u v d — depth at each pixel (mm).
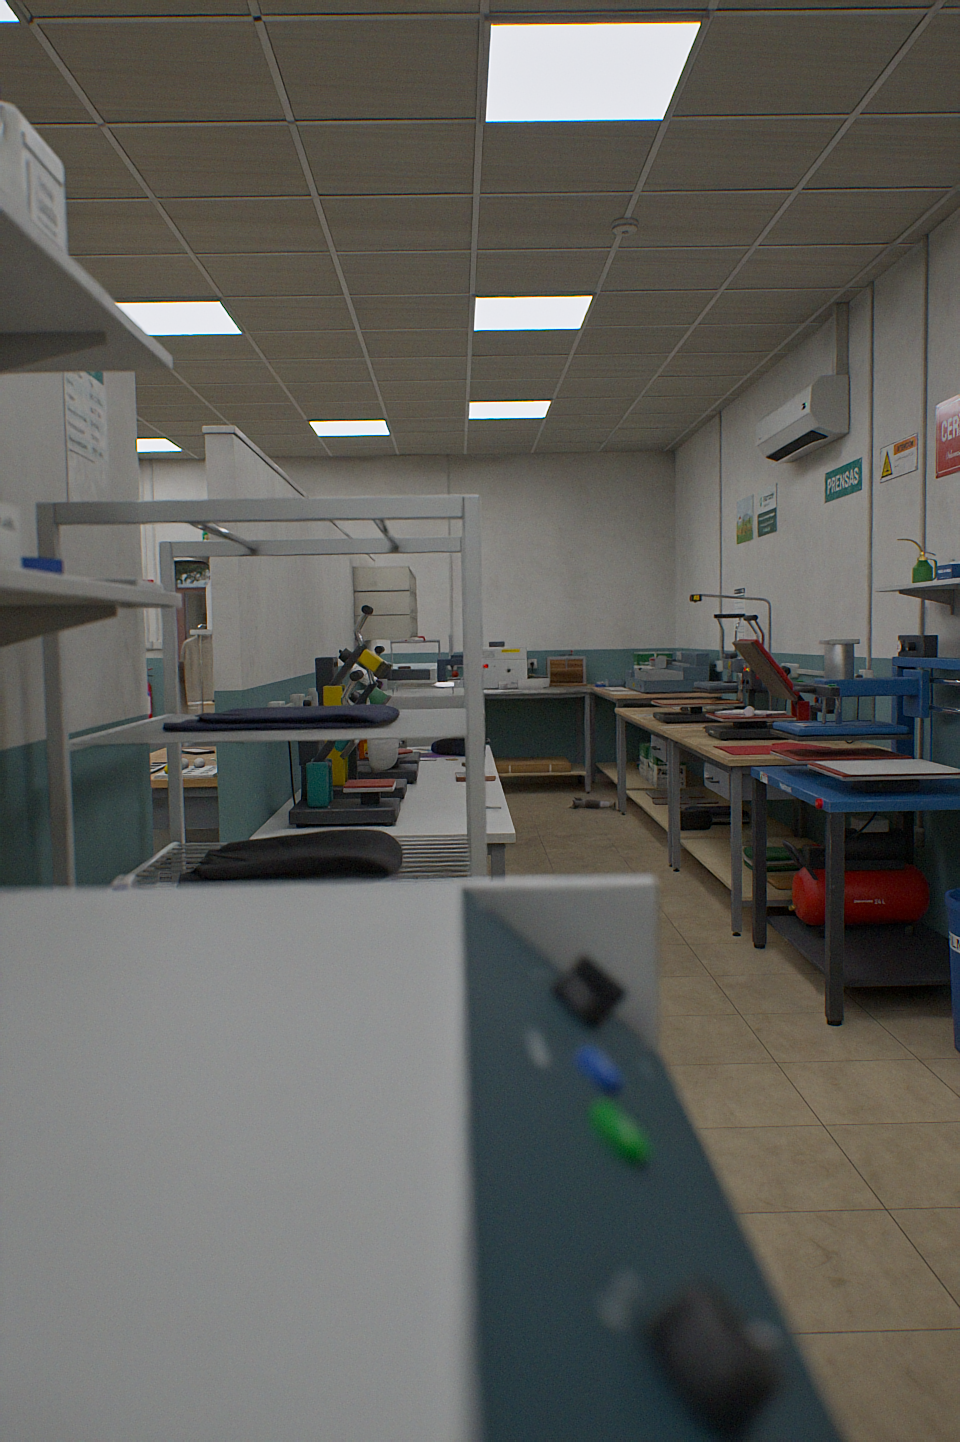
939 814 4654
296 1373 209
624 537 10103
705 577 8929
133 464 2099
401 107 3452
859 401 5474
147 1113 325
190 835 4449
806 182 4081
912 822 4731
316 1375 208
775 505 6923
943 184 4133
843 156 3869
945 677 4570
